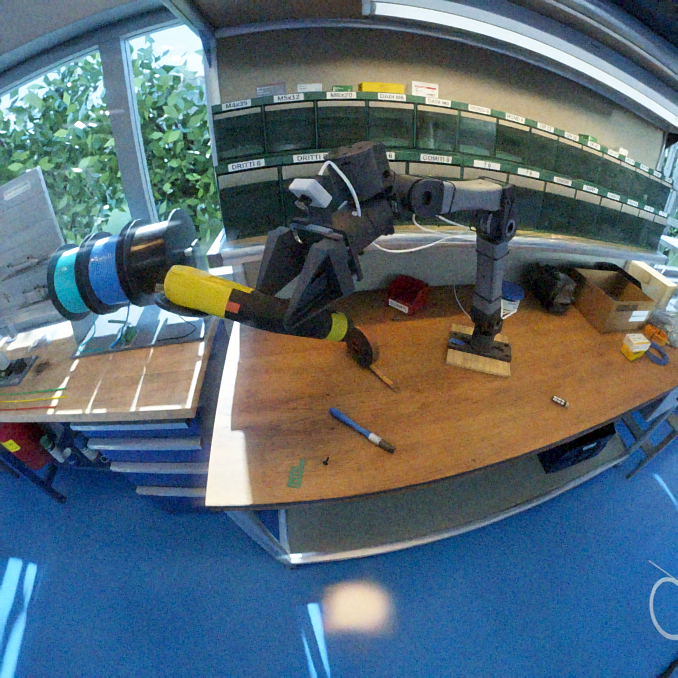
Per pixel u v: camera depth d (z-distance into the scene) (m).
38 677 0.454
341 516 1.156
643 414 0.792
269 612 0.925
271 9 0.404
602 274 1.004
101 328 0.945
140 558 1.029
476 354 0.788
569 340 0.845
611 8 0.214
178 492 1.008
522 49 0.523
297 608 0.948
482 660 0.702
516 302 0.937
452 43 0.549
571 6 0.236
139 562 1.011
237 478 0.543
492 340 0.762
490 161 0.696
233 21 0.432
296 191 0.307
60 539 0.984
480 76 0.618
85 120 1.914
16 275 0.712
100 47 0.482
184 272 0.298
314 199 0.306
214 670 0.685
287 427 0.642
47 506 1.109
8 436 1.068
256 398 0.706
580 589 0.832
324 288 0.348
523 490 1.165
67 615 0.699
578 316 0.957
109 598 0.829
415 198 0.379
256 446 0.603
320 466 0.569
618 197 0.748
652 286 1.037
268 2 0.369
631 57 0.332
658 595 0.668
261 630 0.856
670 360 0.737
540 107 0.675
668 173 0.841
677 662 0.424
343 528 1.113
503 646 0.730
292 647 0.806
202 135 2.967
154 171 2.799
